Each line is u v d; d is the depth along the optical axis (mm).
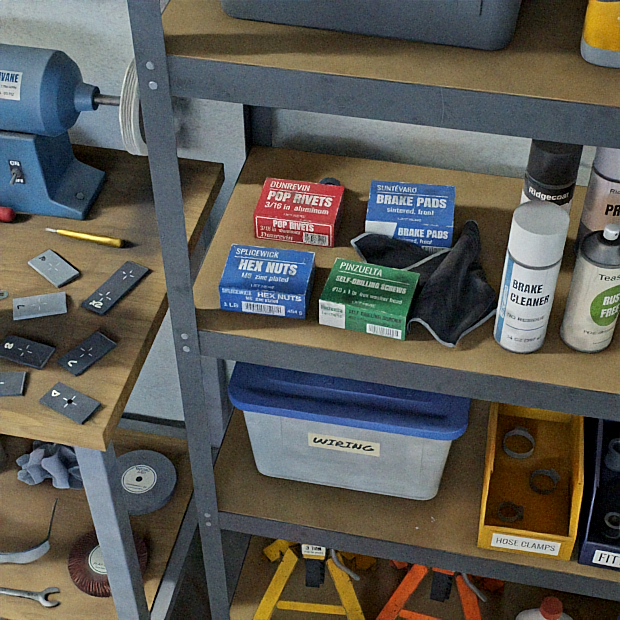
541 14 1210
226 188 1882
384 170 1694
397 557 1738
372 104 1144
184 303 1421
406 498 1770
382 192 1562
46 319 1584
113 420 1470
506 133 1134
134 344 1548
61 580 2090
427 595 2162
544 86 1111
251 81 1156
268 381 1661
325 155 1722
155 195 1298
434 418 1608
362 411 1614
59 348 1544
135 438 2330
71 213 1729
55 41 1741
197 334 1459
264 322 1465
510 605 2145
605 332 1399
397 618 2127
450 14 1132
